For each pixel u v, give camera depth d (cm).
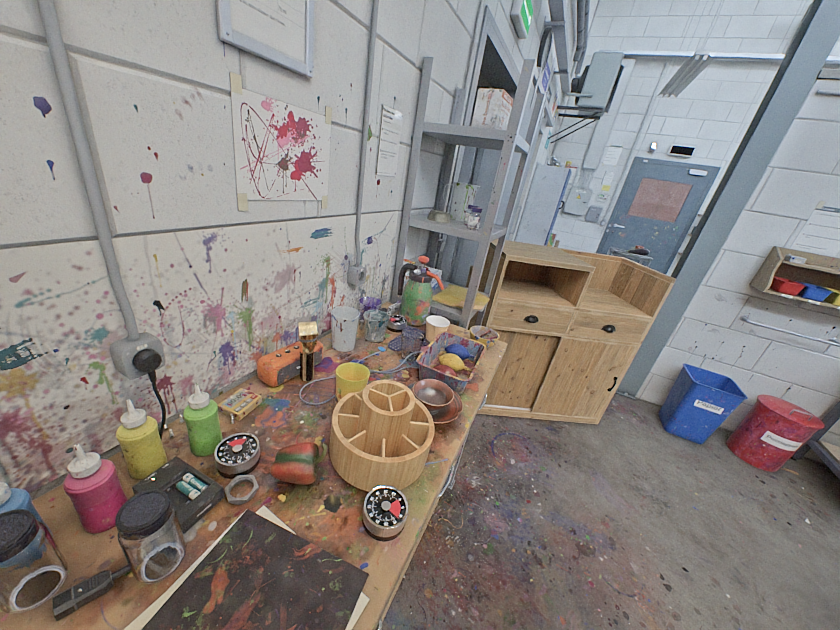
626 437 214.6
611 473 184.3
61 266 46.4
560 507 159.6
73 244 46.8
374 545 53.4
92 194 46.0
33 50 38.2
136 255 54.5
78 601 40.5
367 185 108.6
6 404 45.7
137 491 52.5
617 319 185.6
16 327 44.2
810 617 128.8
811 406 209.9
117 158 48.6
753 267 201.1
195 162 58.6
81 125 42.7
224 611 42.6
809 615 129.4
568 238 607.7
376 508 55.7
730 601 130.5
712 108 464.8
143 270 56.2
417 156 125.0
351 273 113.0
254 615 42.7
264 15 60.3
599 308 186.2
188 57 52.4
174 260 60.3
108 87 45.2
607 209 564.6
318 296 103.2
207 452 63.4
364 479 60.2
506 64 193.0
